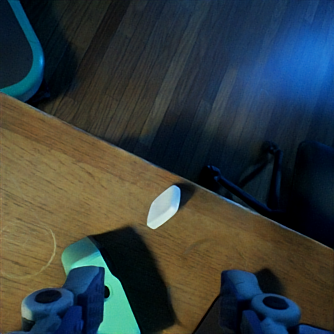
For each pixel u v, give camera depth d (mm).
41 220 280
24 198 275
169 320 327
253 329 85
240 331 102
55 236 284
